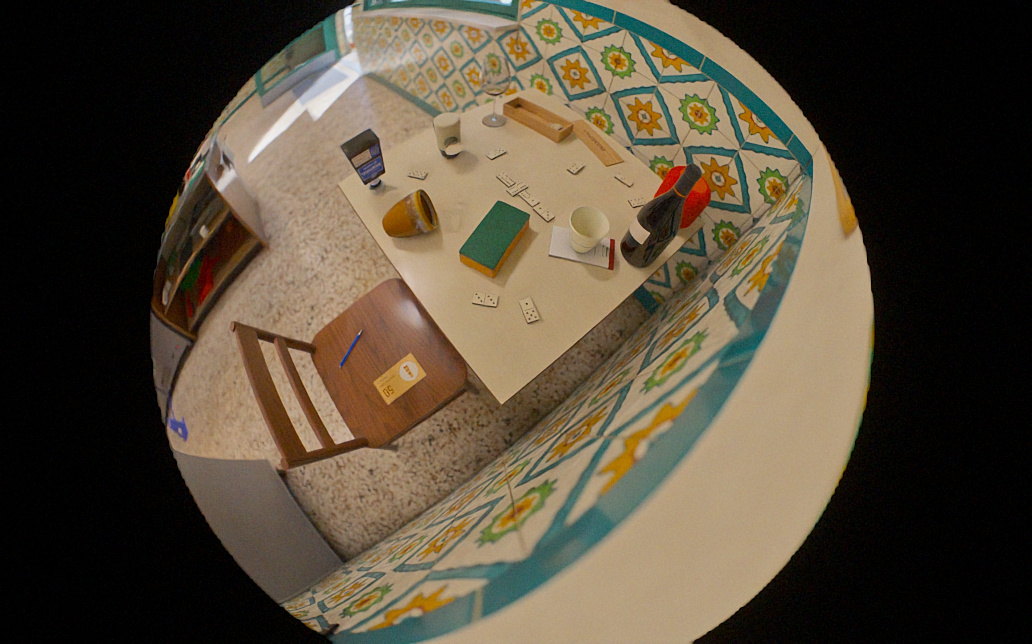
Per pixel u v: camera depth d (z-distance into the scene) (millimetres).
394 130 1749
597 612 94
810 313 146
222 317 1347
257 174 1665
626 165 783
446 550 372
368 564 624
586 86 823
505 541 273
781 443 98
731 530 83
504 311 648
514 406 1321
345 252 1482
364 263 1469
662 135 759
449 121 638
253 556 476
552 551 190
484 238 639
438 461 1242
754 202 641
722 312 379
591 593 113
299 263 1458
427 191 724
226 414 1195
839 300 108
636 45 546
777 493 75
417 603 216
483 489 689
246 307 1374
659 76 592
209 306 1323
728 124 540
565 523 224
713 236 864
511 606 144
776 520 63
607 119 879
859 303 77
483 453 1262
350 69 2100
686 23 329
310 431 1232
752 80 342
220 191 884
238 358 1292
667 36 438
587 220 649
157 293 735
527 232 701
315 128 1789
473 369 614
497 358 622
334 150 1700
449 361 907
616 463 264
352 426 839
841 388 72
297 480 1155
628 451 267
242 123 1990
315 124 1806
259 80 1436
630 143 885
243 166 1710
